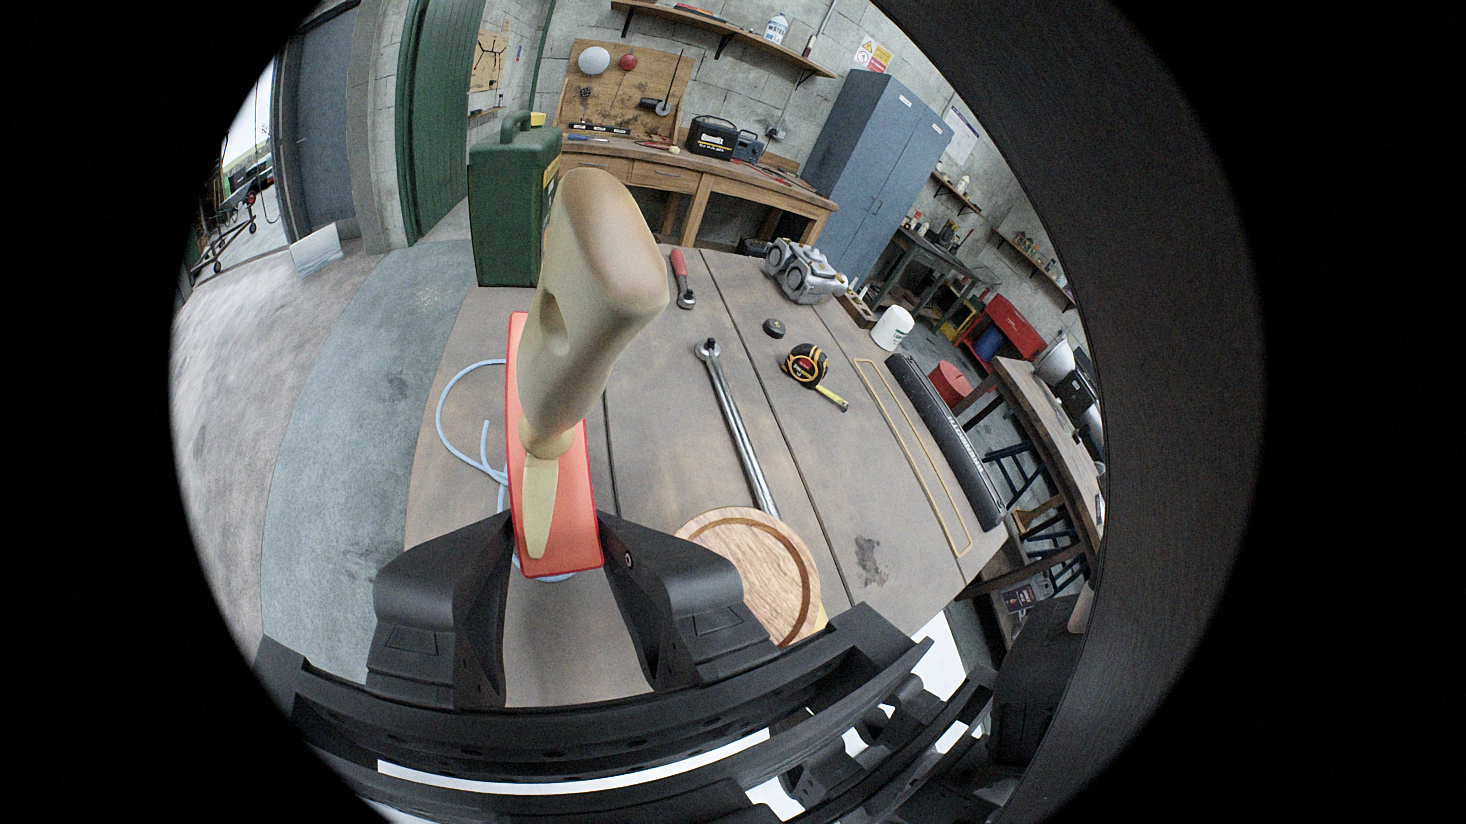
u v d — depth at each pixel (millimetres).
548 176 387
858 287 2651
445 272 1513
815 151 1922
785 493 385
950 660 329
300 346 768
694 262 692
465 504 248
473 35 1014
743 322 595
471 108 2038
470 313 399
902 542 382
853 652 55
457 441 283
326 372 815
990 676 79
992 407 1656
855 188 1843
